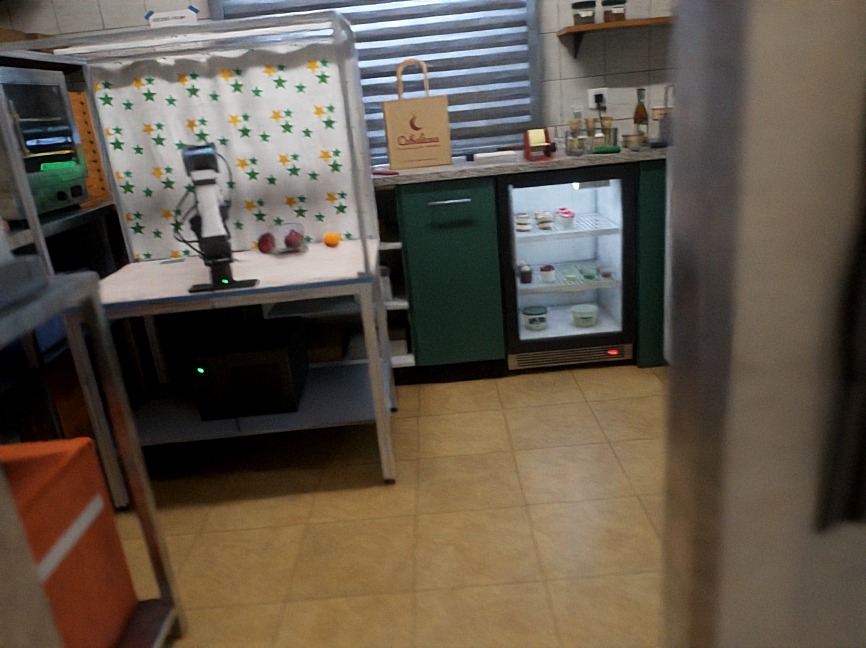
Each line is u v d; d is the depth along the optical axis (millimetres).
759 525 920
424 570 1798
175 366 2903
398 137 2815
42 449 1438
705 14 719
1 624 977
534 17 2919
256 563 1895
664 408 2543
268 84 2376
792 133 754
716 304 814
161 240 2543
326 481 2277
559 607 1622
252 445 2580
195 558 1943
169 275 2266
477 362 2956
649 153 2605
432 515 2032
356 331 3167
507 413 2629
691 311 840
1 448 1462
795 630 977
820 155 762
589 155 2652
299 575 1827
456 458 2339
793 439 877
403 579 1772
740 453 884
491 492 2119
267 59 2351
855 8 713
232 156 2449
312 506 2141
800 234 791
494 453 2347
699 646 981
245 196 2500
